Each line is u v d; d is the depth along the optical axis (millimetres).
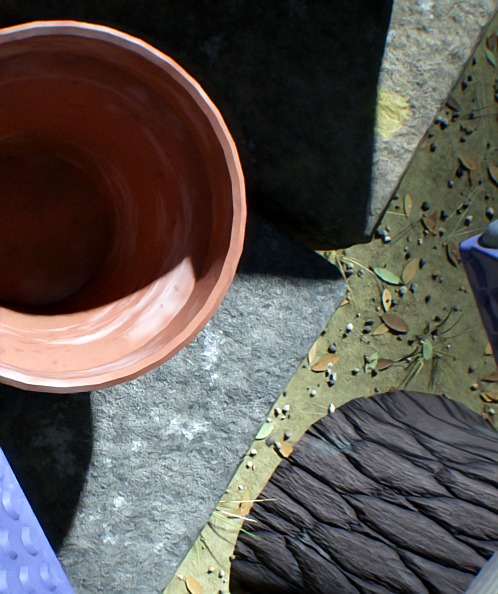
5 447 422
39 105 347
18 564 79
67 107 349
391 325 1232
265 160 432
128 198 383
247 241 434
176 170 337
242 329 438
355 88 437
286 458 1221
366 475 1082
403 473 1025
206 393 438
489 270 65
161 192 354
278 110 430
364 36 435
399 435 1117
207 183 328
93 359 328
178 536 443
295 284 441
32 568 79
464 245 70
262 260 436
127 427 432
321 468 1167
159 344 313
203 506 443
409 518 950
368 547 982
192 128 319
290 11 426
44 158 404
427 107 446
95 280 405
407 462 1043
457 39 445
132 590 441
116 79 319
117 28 411
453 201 1237
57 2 405
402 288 1229
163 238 355
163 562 443
